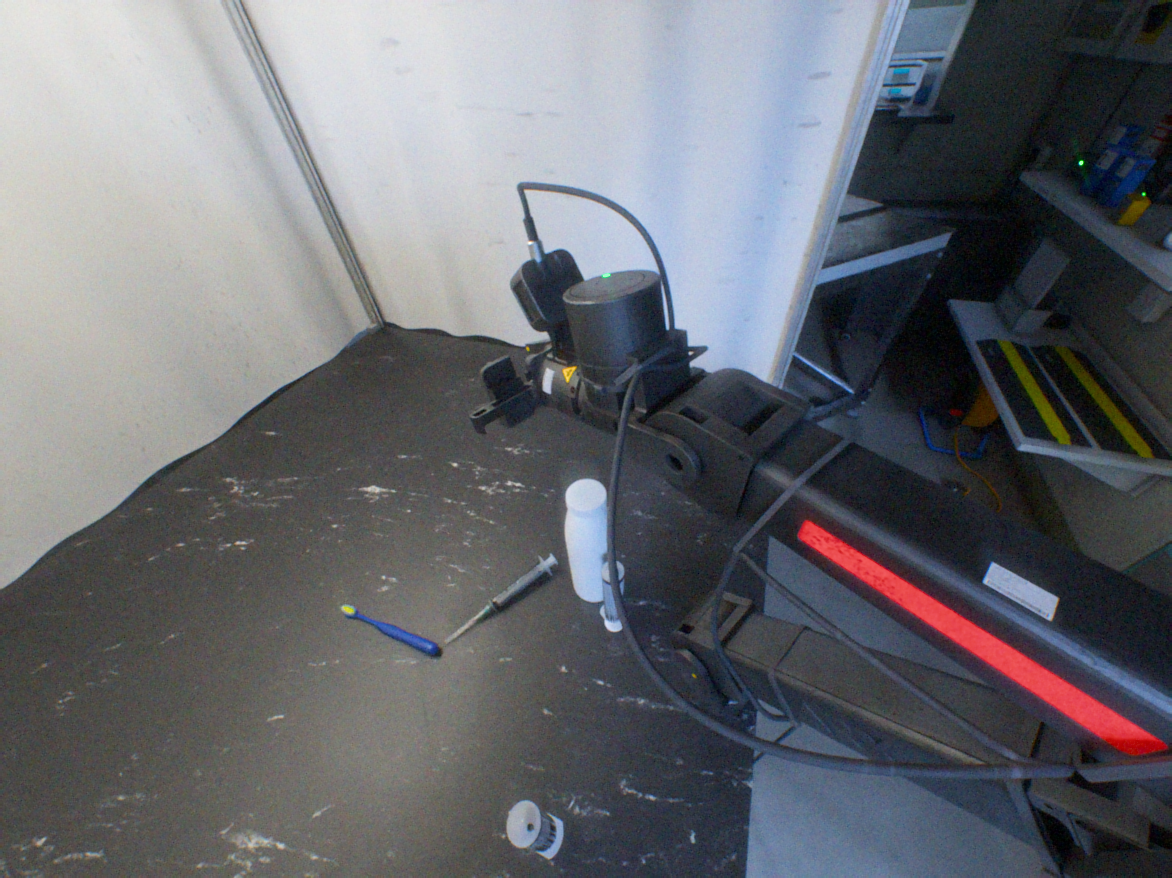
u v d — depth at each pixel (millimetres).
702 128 603
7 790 424
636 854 367
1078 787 176
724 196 639
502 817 389
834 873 880
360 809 398
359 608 541
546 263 297
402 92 710
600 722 438
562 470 695
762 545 577
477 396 853
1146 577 1069
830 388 2027
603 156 669
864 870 881
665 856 365
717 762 410
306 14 678
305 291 901
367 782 413
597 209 728
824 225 596
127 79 609
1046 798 177
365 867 370
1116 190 1063
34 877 378
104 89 592
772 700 320
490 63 634
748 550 573
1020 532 173
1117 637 143
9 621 554
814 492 193
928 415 1857
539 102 649
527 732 435
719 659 344
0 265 540
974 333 1487
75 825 402
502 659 488
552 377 333
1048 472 1446
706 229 683
